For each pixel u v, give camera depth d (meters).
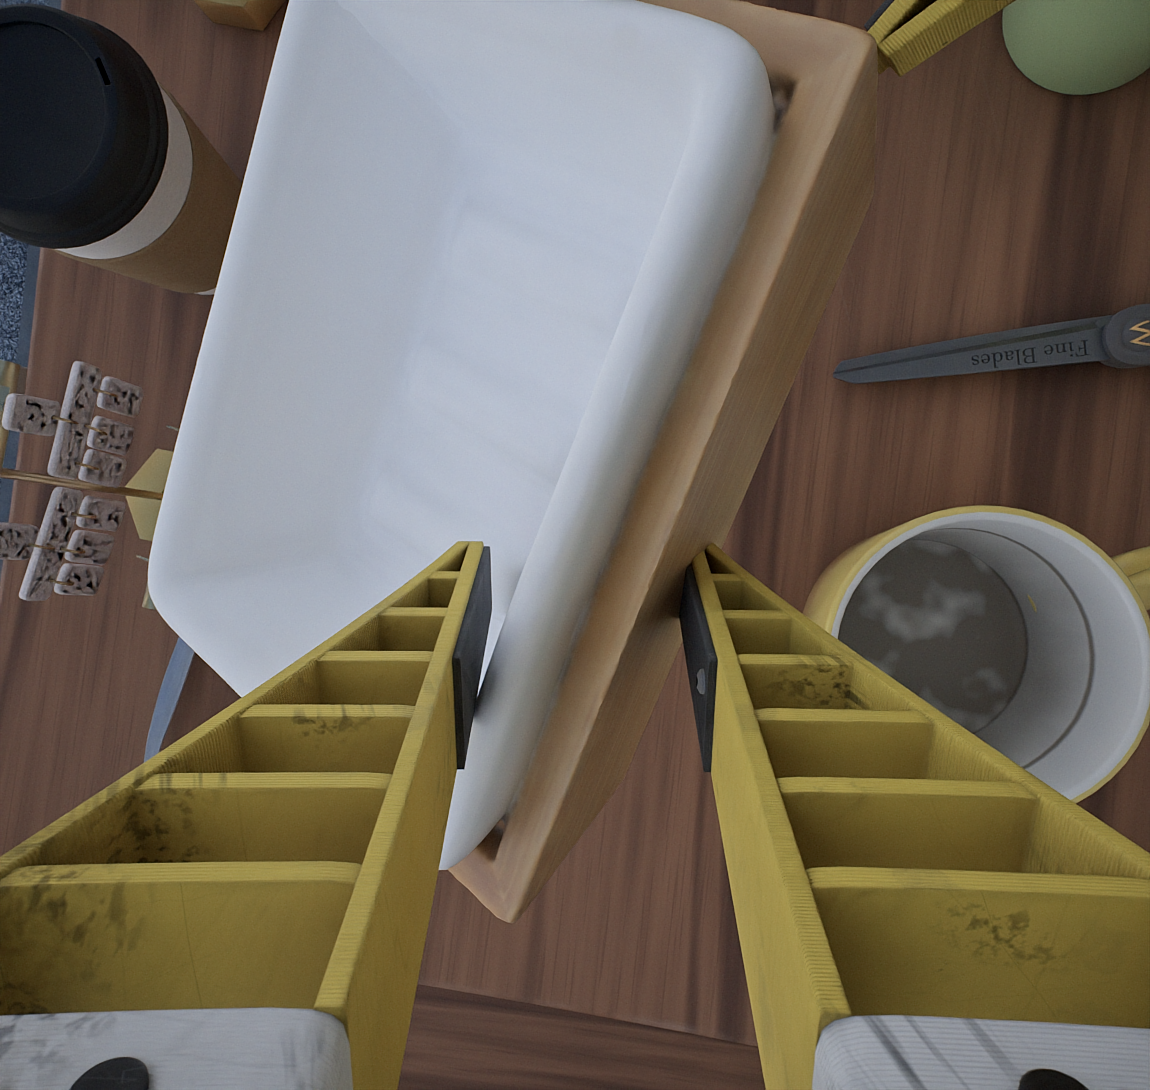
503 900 0.151
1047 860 0.094
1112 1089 0.065
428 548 0.177
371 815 0.095
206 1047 0.067
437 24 0.147
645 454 0.134
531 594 0.130
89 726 0.408
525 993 0.384
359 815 0.095
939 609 0.363
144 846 0.097
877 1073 0.065
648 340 0.120
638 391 0.122
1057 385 0.368
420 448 0.182
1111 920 0.082
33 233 0.310
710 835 0.378
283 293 0.173
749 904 0.097
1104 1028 0.069
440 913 0.389
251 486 0.184
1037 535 0.283
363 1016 0.075
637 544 0.135
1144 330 0.349
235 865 0.084
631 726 0.164
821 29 0.119
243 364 0.175
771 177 0.123
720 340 0.127
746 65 0.113
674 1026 0.378
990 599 0.361
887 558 0.366
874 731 0.106
